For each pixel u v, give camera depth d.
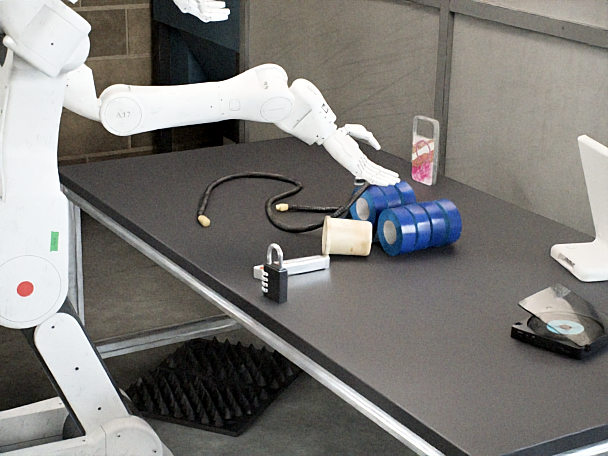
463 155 3.258
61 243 2.200
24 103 2.130
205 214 2.806
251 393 3.482
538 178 3.011
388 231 2.591
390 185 2.714
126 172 3.109
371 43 3.563
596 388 2.008
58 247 2.200
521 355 2.119
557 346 2.130
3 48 2.158
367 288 2.395
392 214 2.546
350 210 2.761
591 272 2.450
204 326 3.456
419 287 2.407
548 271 2.507
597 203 2.538
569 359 2.109
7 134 2.149
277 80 2.497
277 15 4.021
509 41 3.033
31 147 2.174
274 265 2.316
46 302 2.222
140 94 2.427
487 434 1.851
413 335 2.187
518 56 3.011
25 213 2.155
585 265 2.471
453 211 2.594
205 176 3.091
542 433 1.859
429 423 1.878
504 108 3.085
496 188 3.158
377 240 2.641
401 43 3.432
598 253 2.540
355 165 2.553
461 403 1.944
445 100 3.273
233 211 2.831
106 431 2.359
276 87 2.479
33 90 2.122
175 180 3.053
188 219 2.769
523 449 1.816
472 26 3.149
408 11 3.382
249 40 4.215
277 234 2.685
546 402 1.955
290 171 3.150
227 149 3.337
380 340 2.164
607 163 2.413
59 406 2.488
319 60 3.831
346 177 3.110
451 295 2.371
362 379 2.015
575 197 2.907
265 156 3.279
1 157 2.156
